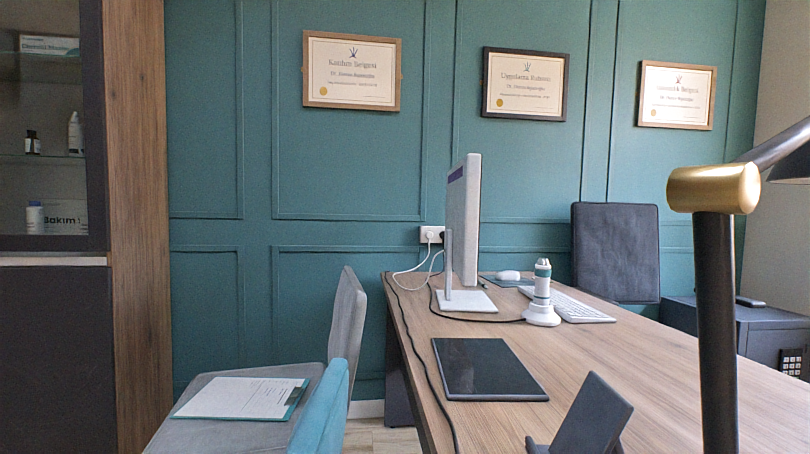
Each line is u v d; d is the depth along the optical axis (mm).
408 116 1644
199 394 1044
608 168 1801
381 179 1648
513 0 1673
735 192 139
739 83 1873
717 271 155
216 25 1504
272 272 1604
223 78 1523
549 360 732
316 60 1558
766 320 1493
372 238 1663
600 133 1784
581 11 1724
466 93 1674
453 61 1655
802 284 1693
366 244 1661
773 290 1810
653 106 1800
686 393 614
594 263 1655
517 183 1742
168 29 1480
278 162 1579
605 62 1760
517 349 784
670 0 1784
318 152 1600
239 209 1564
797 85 1723
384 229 1667
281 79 1556
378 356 1708
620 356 760
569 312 1009
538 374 670
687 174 155
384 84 1606
